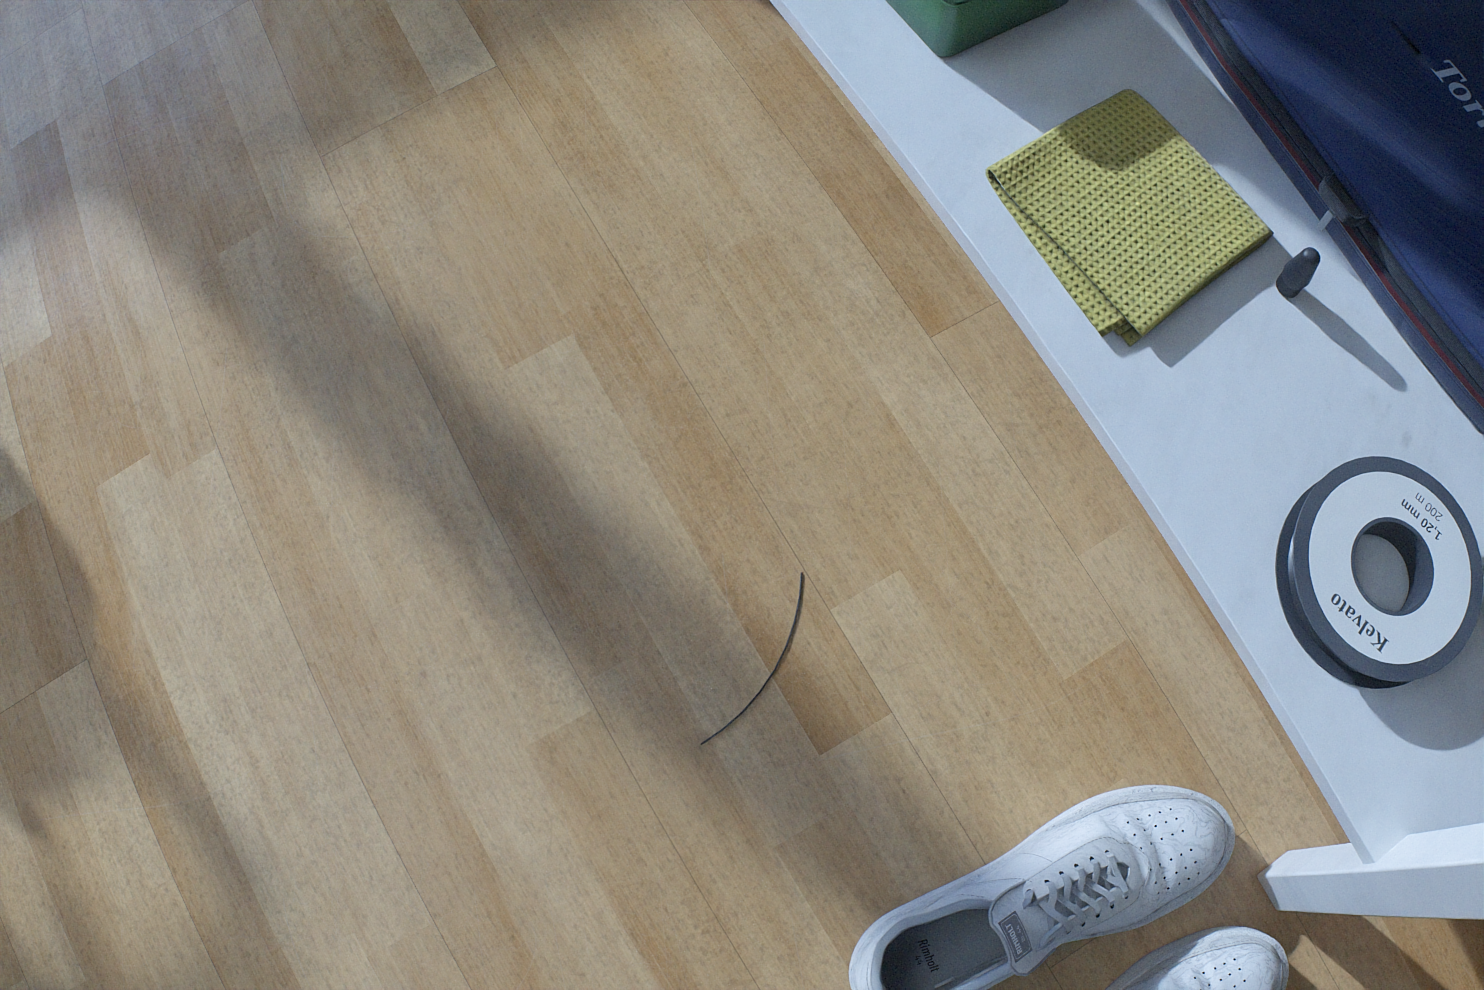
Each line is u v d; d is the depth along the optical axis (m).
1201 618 0.909
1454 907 0.565
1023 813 0.862
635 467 0.947
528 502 0.938
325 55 1.084
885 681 0.894
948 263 1.006
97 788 0.858
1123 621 0.909
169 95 1.075
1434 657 0.666
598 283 0.999
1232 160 0.812
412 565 0.921
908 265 1.005
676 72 1.070
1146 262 0.770
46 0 1.132
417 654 0.899
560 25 1.090
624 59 1.075
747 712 0.887
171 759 0.868
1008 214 0.794
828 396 0.967
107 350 0.983
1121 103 0.810
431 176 1.035
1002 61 0.836
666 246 1.010
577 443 0.953
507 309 0.991
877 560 0.924
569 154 1.041
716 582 0.918
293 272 1.005
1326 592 0.679
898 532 0.931
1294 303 0.775
